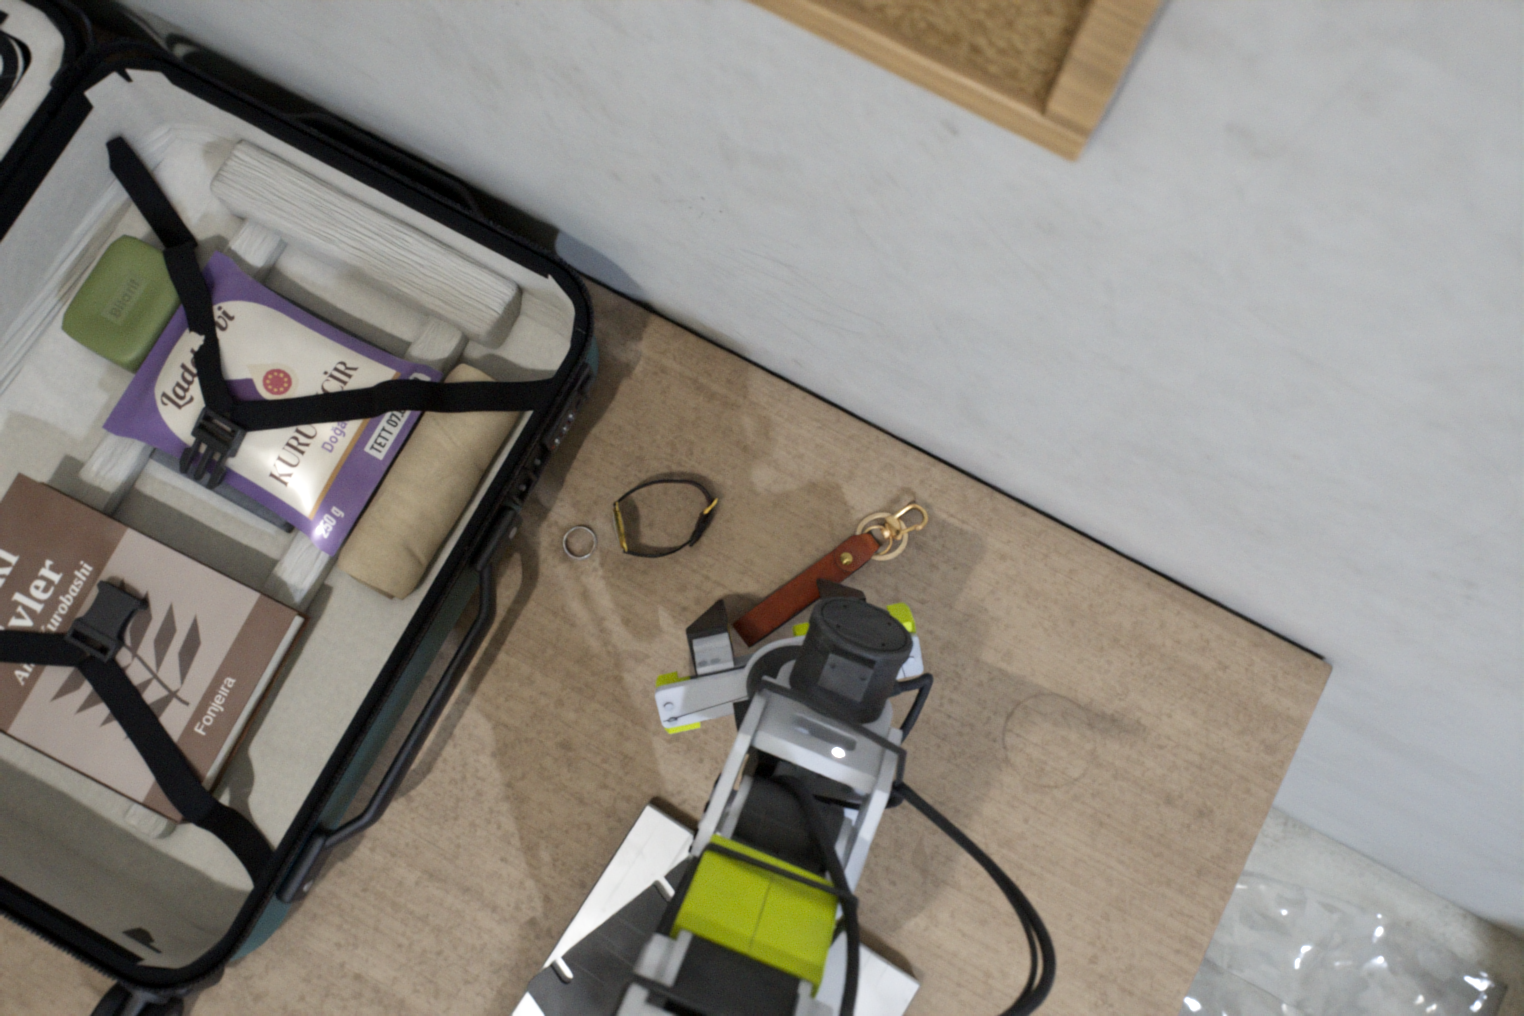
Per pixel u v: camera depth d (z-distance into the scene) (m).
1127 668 0.919
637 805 0.897
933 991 0.877
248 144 0.929
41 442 0.931
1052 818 0.899
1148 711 0.914
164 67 0.879
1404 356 0.514
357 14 0.731
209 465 0.892
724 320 0.910
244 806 0.886
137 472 0.921
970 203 0.576
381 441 0.901
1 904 0.781
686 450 0.943
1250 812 0.902
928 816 0.705
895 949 0.882
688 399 0.950
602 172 0.766
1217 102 0.429
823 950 0.586
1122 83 0.444
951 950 0.882
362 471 0.897
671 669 0.914
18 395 0.931
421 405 0.866
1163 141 0.463
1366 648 0.866
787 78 0.556
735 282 0.826
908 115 0.534
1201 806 0.902
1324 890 1.593
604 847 0.891
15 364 0.928
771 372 0.969
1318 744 1.184
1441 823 1.229
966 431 0.868
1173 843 0.897
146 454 0.921
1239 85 0.416
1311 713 0.916
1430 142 0.396
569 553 0.923
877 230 0.650
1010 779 0.904
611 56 0.620
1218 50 0.406
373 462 0.899
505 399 0.900
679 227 0.786
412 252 0.915
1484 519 0.608
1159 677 0.918
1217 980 1.571
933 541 0.934
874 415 0.939
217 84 0.878
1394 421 0.565
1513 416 0.514
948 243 0.624
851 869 0.664
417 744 0.831
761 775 0.730
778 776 0.706
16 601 0.861
